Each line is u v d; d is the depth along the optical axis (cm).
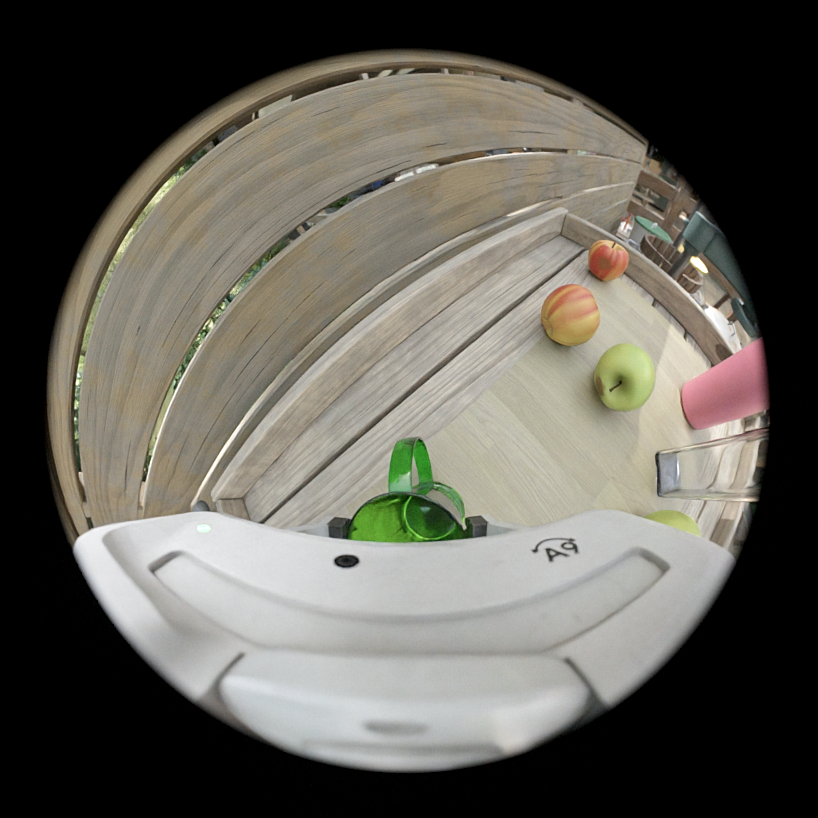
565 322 14.4
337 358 19.8
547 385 18.0
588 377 16.6
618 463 13.3
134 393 9.6
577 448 15.4
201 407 18.5
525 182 17.8
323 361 19.9
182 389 15.0
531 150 35.1
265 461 23.6
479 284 24.0
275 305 17.7
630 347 10.7
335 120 5.1
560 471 15.4
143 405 11.2
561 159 13.3
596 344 17.1
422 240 21.7
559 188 20.3
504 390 19.2
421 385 24.0
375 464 21.1
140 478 13.8
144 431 12.5
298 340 23.2
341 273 19.8
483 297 23.2
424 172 13.6
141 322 7.3
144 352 9.0
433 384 21.8
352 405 23.9
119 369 7.1
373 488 20.1
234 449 27.7
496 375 20.1
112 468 8.8
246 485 24.1
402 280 25.9
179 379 113.2
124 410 9.1
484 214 21.8
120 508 10.8
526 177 16.9
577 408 16.3
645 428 12.8
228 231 8.8
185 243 6.7
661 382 12.8
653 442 12.0
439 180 14.7
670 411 11.6
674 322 12.8
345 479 21.5
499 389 19.4
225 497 22.1
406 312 20.7
